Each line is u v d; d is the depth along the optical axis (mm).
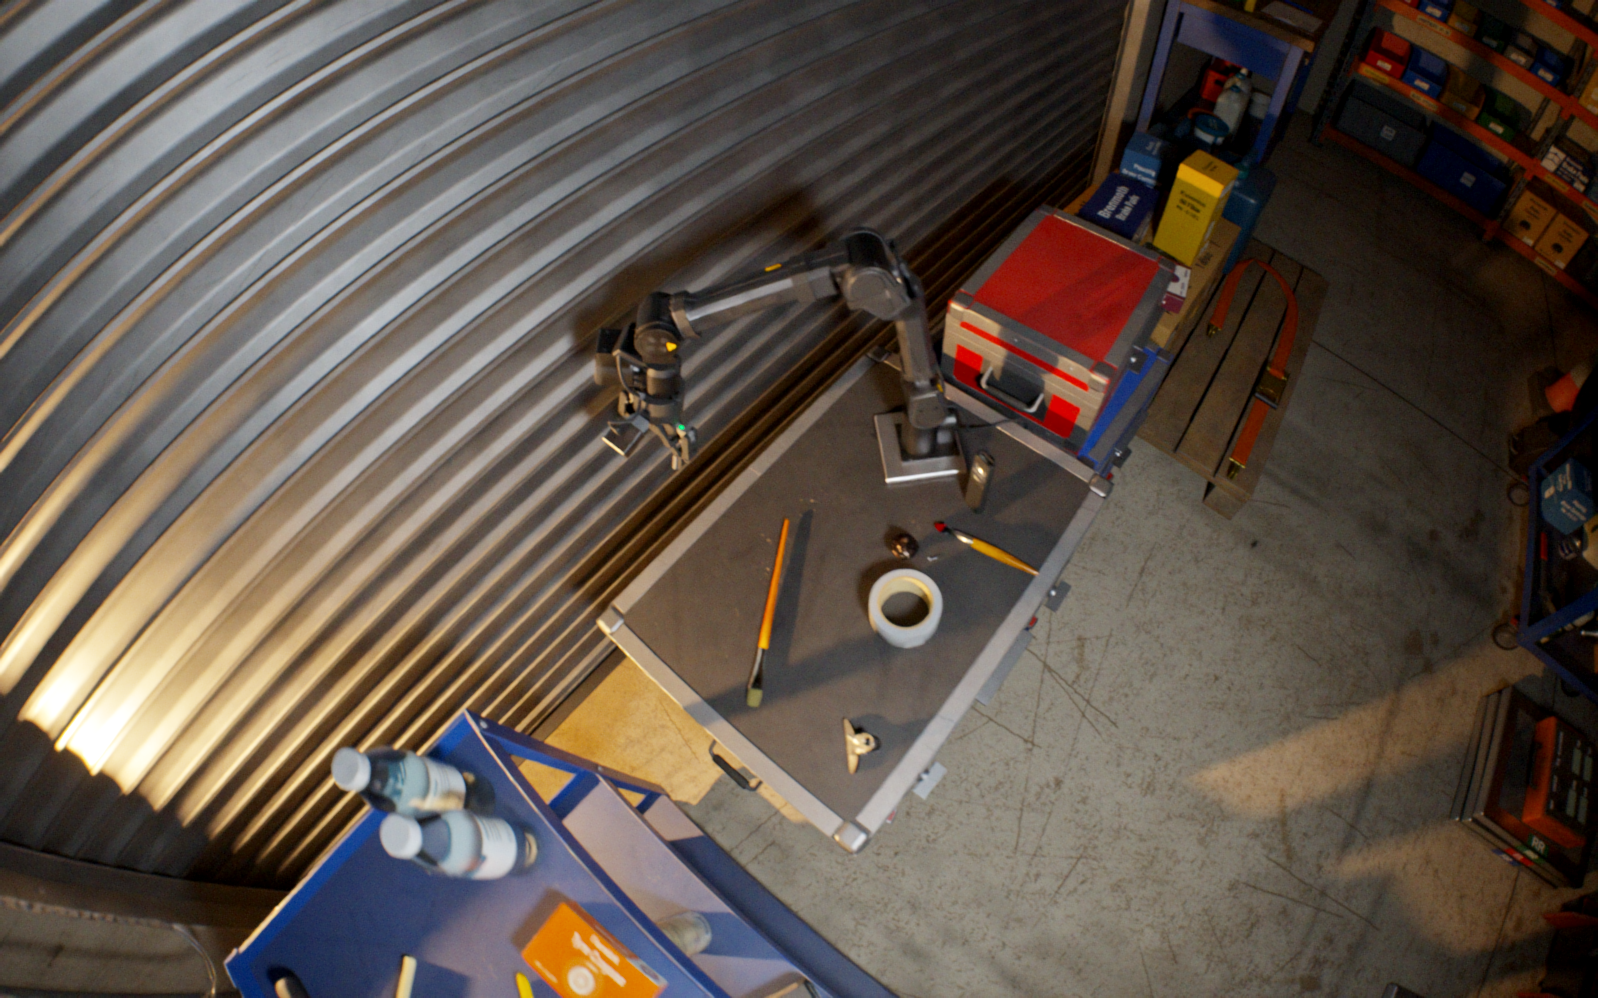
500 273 795
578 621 1349
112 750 492
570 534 1199
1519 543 1574
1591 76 1629
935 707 864
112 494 441
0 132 213
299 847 882
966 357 1223
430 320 740
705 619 944
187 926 597
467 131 636
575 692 1462
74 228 318
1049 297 1147
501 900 523
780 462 1100
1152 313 1151
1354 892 1095
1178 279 1516
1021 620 931
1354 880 1111
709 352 1257
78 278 339
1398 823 1169
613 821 880
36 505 353
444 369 796
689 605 957
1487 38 1932
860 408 1162
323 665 809
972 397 1295
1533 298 2319
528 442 998
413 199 635
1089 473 1072
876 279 738
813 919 1180
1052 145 2099
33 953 310
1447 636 1432
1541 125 2194
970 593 960
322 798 910
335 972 448
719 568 991
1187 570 1615
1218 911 1126
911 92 1308
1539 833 953
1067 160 2300
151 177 365
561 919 495
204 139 394
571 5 646
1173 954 1085
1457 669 1373
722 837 1282
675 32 779
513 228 766
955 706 862
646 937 514
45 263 302
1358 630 1477
